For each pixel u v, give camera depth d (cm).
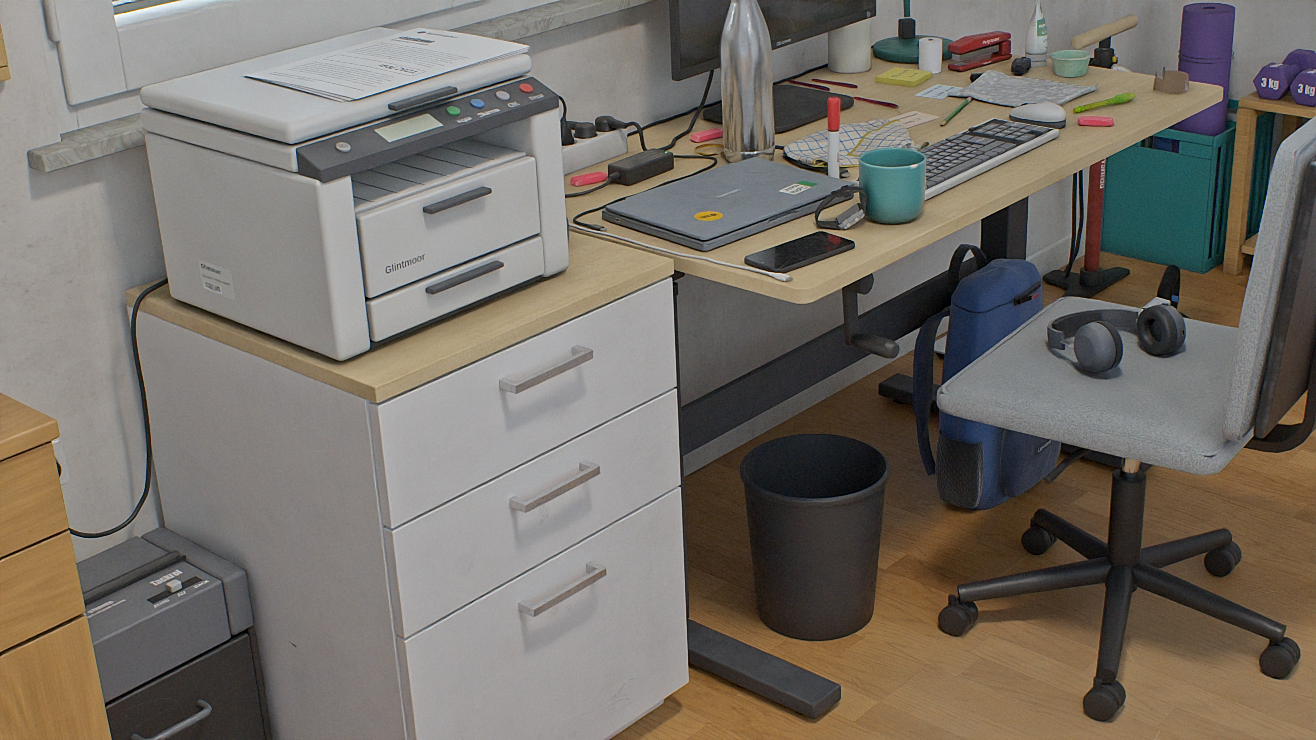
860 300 375.7
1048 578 284.7
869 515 281.3
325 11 256.7
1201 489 330.2
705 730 267.8
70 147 225.6
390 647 222.9
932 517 324.8
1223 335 277.2
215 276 223.6
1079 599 297.0
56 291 233.5
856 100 312.6
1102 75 320.9
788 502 276.9
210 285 225.2
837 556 281.4
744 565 311.9
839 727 267.1
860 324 313.5
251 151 209.1
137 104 239.1
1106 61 398.7
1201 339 275.7
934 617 293.9
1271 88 410.0
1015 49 397.4
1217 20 409.4
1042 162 275.9
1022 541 311.0
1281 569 303.0
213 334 226.8
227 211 216.9
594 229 255.3
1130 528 279.8
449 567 223.1
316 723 242.4
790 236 249.9
